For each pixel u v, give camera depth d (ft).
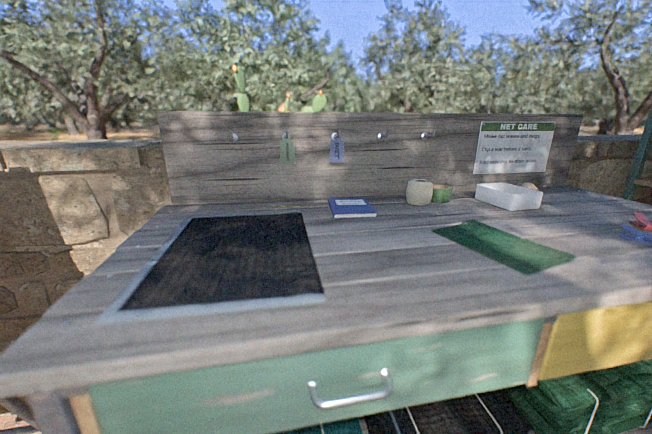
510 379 1.876
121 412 1.382
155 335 1.371
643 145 4.447
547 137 4.054
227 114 3.184
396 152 3.698
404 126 3.615
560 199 3.687
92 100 22.900
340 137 3.501
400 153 3.712
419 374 1.699
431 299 1.651
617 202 3.562
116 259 2.096
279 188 3.543
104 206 3.462
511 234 2.481
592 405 2.849
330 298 1.656
